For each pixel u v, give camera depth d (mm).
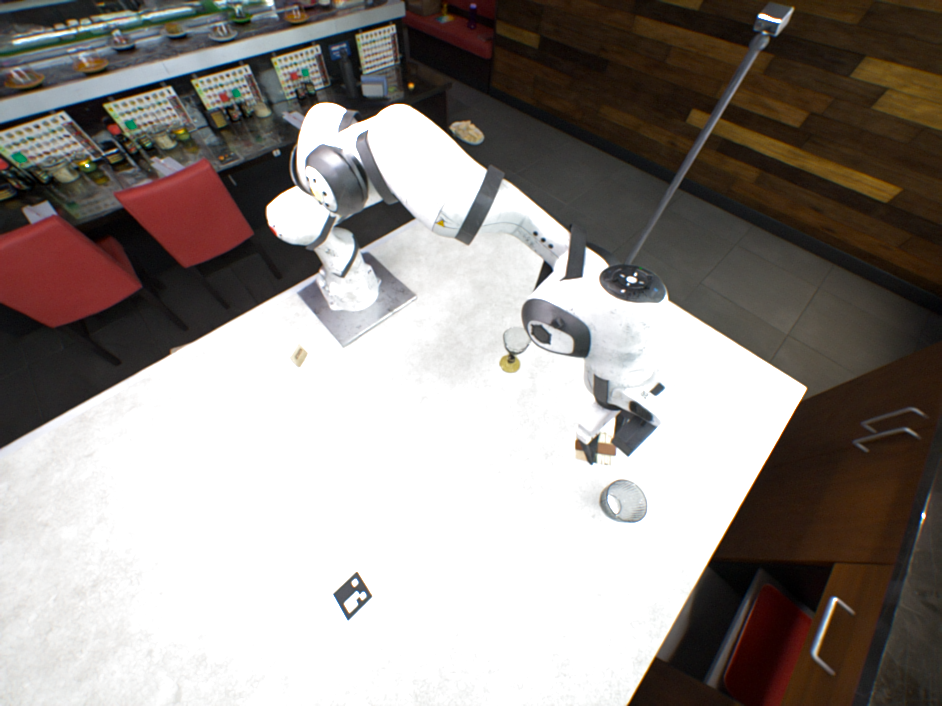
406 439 856
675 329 1050
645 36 2564
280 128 2036
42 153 1669
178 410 888
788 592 1106
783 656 1019
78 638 644
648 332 370
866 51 1890
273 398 909
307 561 715
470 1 3742
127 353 2021
